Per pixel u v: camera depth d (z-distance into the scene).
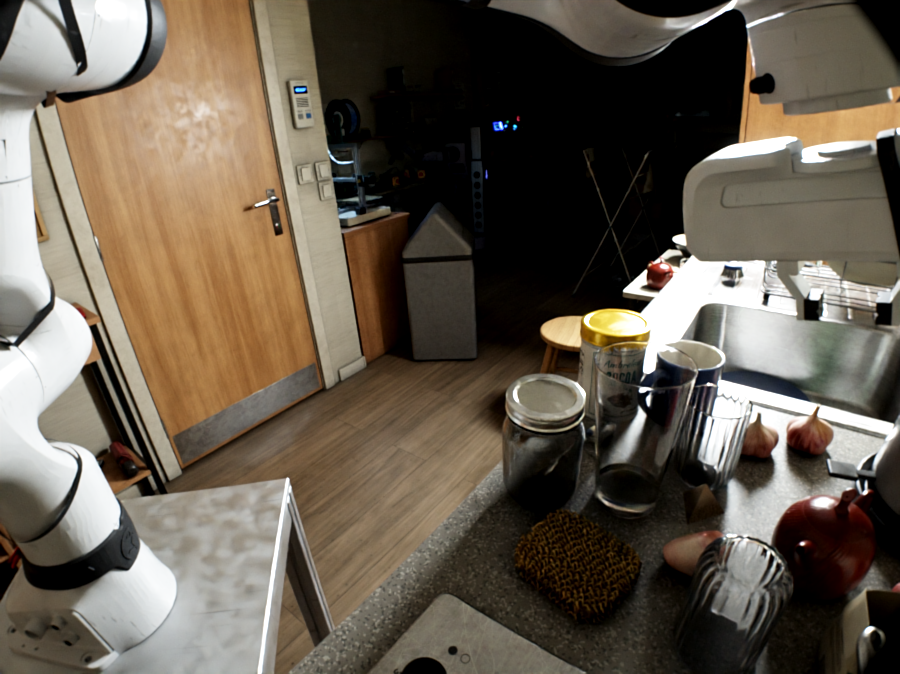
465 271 2.452
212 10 1.644
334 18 3.859
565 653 0.350
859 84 0.198
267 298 2.142
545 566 0.405
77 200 1.457
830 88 0.208
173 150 1.678
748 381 0.910
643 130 5.557
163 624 0.521
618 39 0.264
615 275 3.549
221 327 1.998
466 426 2.132
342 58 4.027
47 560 0.431
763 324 0.889
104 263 1.586
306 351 2.383
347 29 3.987
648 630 0.358
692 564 0.372
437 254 2.427
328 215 2.297
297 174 2.106
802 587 0.346
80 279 1.532
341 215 2.584
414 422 2.192
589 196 5.853
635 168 5.129
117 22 0.289
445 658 0.351
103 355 1.405
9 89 0.257
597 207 5.991
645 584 0.397
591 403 0.614
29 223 0.357
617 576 0.388
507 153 6.338
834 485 0.466
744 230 0.297
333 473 1.918
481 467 1.879
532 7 0.309
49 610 0.451
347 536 1.616
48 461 0.402
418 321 2.608
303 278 2.251
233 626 0.519
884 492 0.397
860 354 0.790
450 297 2.525
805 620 0.340
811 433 0.507
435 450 1.998
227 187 1.878
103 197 1.533
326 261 2.350
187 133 1.702
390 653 0.358
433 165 5.273
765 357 0.904
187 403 1.950
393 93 4.329
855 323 0.793
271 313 2.176
